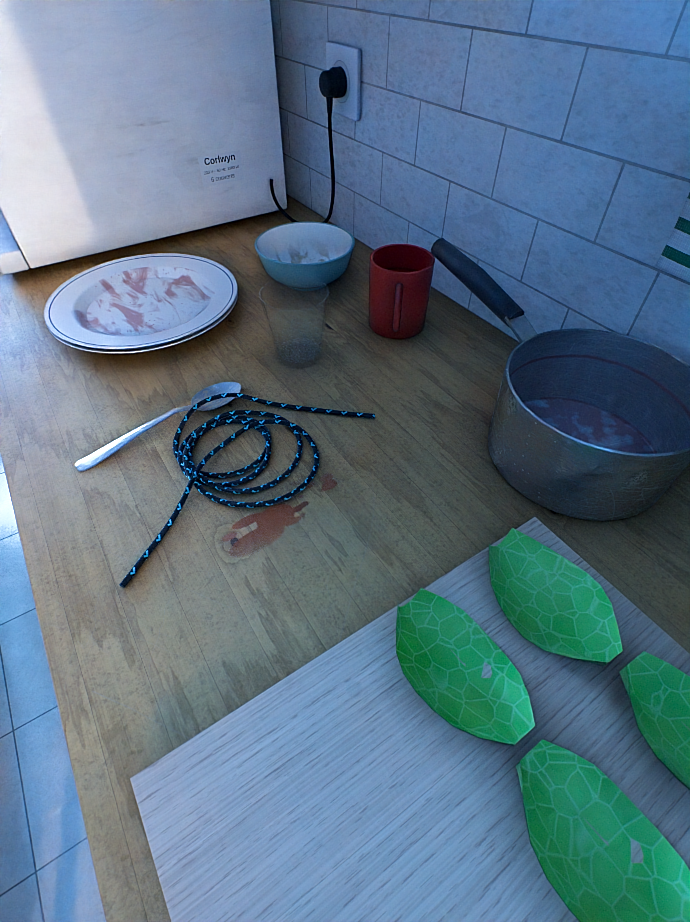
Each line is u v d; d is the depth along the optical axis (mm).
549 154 506
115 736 326
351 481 479
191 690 346
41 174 692
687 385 452
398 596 395
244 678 352
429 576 407
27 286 746
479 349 632
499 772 297
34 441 517
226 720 316
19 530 440
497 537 434
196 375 595
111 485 475
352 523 444
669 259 387
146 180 768
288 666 357
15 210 701
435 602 358
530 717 301
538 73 482
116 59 660
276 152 850
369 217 807
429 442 515
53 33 612
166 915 267
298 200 983
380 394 570
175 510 446
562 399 554
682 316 460
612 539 432
